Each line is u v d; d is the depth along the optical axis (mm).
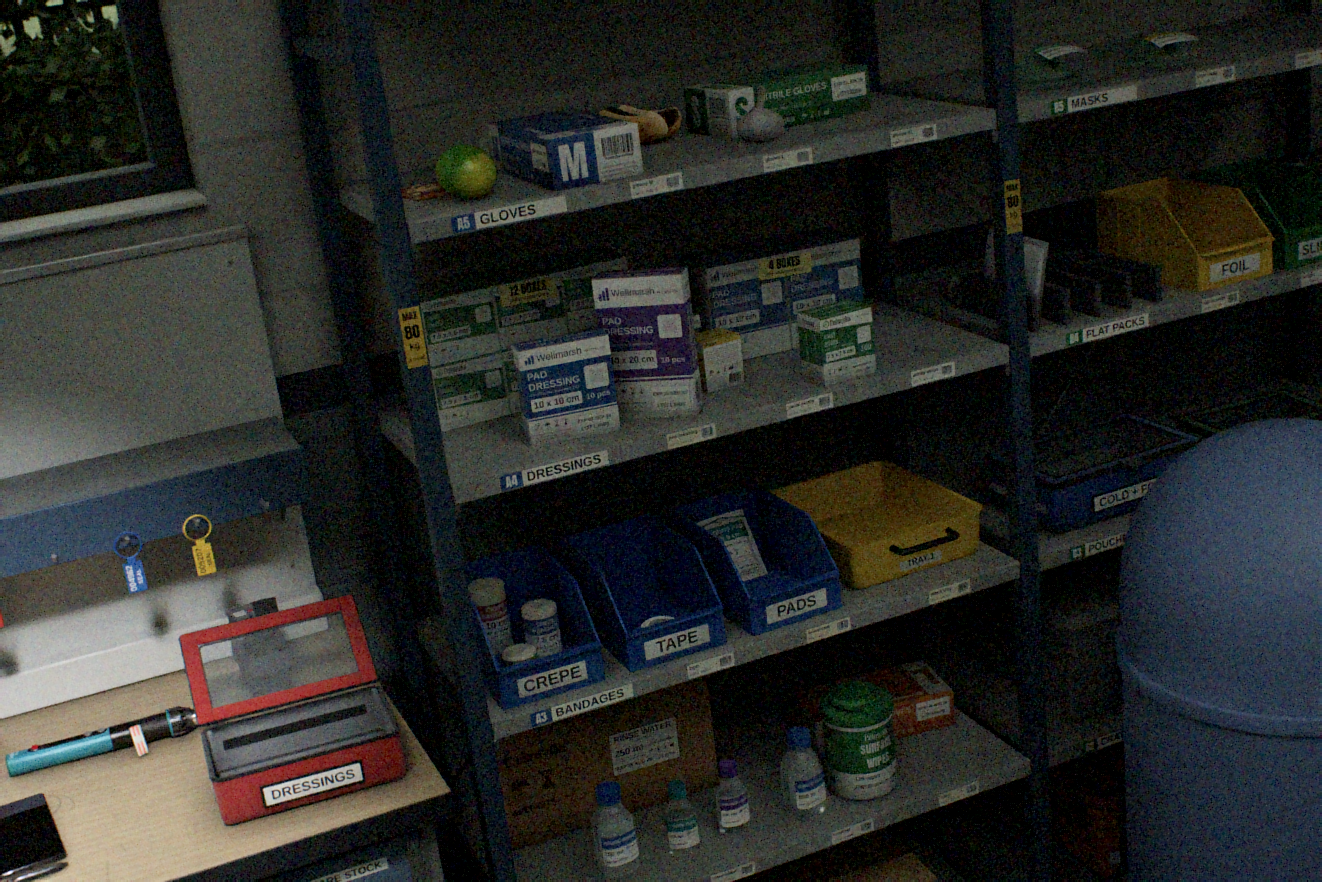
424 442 2113
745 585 2571
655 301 2247
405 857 2065
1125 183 2972
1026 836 2726
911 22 2720
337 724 2152
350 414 2515
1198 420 2809
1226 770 2227
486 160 2109
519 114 2499
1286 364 3184
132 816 2048
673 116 2339
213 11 2291
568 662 2304
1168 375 3121
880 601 2470
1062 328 2481
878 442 2903
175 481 2190
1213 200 2708
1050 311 2519
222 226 2369
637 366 2284
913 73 2747
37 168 6311
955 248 2865
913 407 2914
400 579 2546
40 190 2354
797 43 2652
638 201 2611
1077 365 3031
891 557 2515
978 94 2465
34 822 2046
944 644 3074
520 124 2253
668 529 2500
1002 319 2436
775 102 2357
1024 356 2447
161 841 1984
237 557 2463
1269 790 2203
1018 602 2579
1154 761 2331
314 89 2309
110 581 2397
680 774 2657
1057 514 2600
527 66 2486
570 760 2577
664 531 2522
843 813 2572
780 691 2956
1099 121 2916
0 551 2124
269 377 2414
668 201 2631
